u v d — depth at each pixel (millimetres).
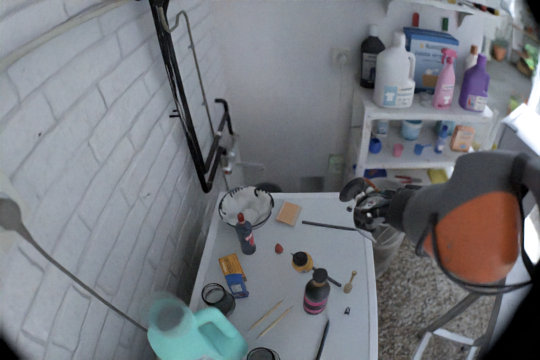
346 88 1369
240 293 611
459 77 1185
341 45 1229
